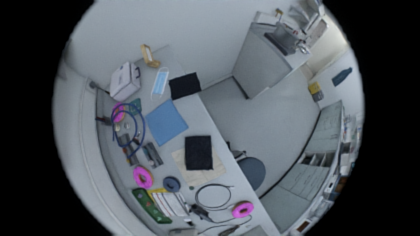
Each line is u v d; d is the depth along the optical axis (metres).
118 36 0.220
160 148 0.318
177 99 0.375
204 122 0.354
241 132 1.230
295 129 1.258
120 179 0.247
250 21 0.531
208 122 0.354
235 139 1.201
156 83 0.393
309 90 1.513
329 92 0.965
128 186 0.244
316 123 1.295
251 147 1.174
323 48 0.871
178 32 0.435
